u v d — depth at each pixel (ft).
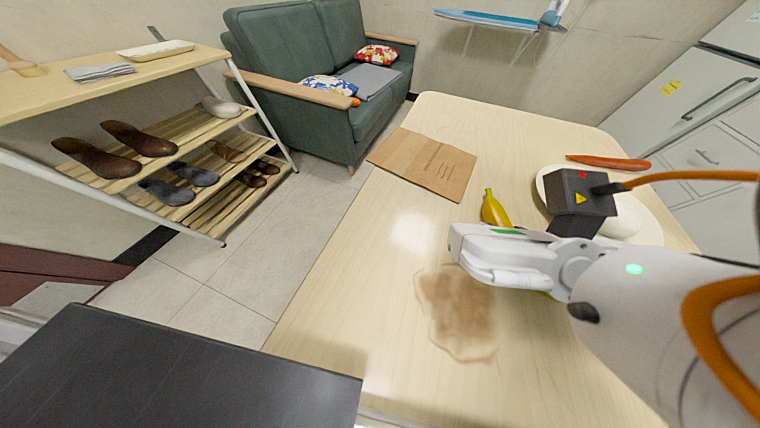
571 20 3.988
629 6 3.598
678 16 3.492
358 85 3.989
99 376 0.435
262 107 3.273
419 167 1.116
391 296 0.682
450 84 5.856
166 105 2.502
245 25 2.523
